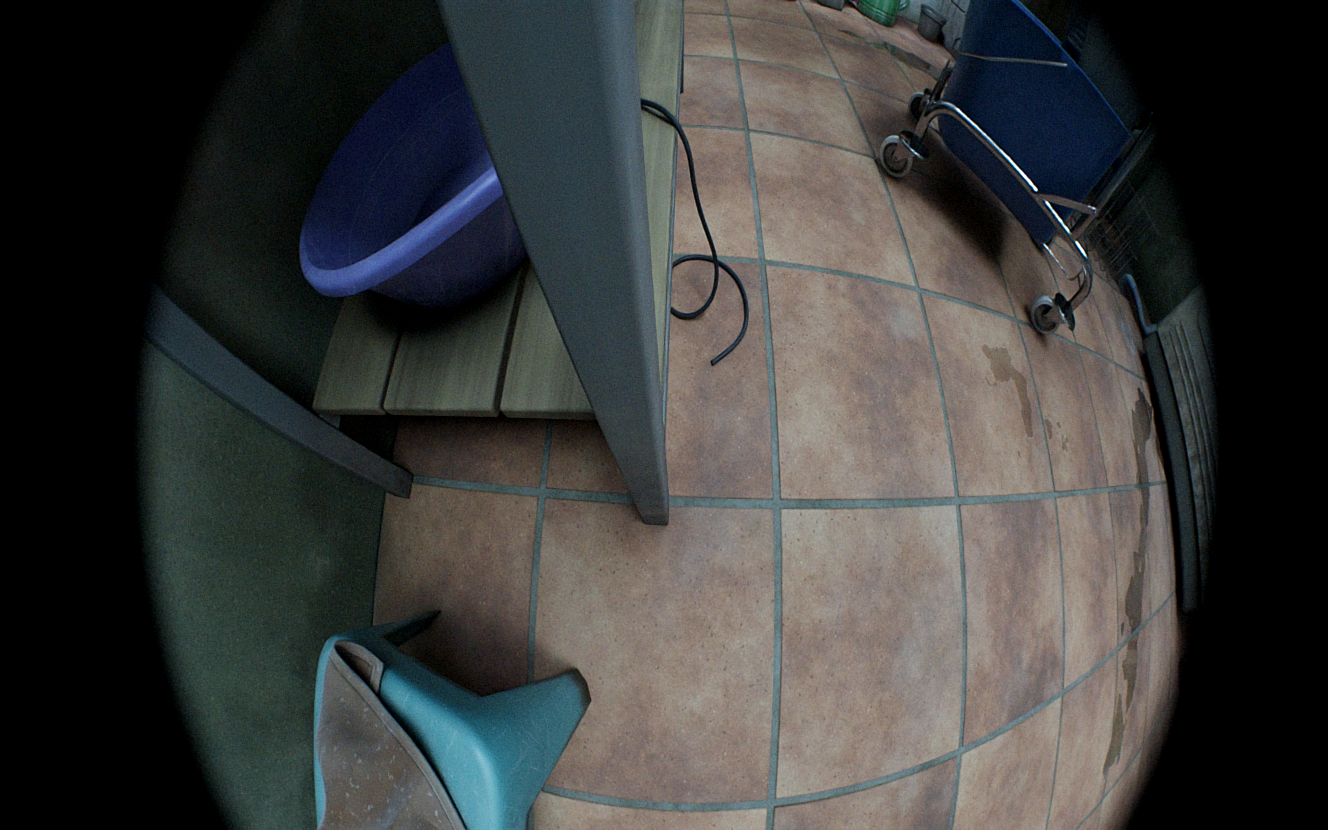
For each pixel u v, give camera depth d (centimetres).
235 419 17.6
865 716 36.0
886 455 44.8
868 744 34.9
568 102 5.1
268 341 21.5
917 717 35.3
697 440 45.4
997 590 39.0
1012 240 59.0
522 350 26.2
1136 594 34.6
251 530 19.4
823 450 45.0
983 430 45.8
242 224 15.2
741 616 39.9
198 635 10.3
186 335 9.1
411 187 29.6
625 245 8.2
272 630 20.6
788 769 34.7
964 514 42.3
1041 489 42.8
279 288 22.1
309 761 21.2
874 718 35.8
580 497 43.7
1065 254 60.8
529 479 44.1
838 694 37.0
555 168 6.3
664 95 35.4
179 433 10.3
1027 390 47.9
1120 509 40.6
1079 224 32.5
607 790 34.2
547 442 45.6
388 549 41.2
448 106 28.5
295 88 16.6
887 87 73.4
